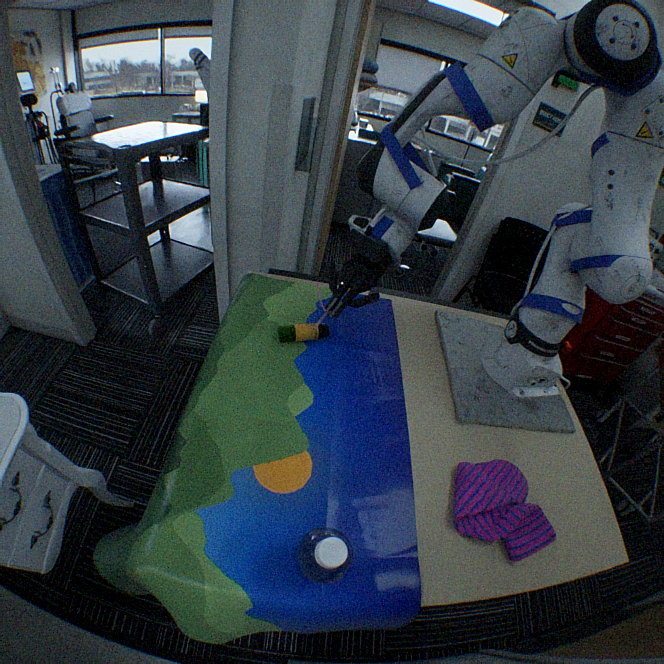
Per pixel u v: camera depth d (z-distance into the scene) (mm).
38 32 2227
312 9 590
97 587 751
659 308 1242
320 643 784
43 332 1466
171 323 1748
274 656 730
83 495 973
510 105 325
